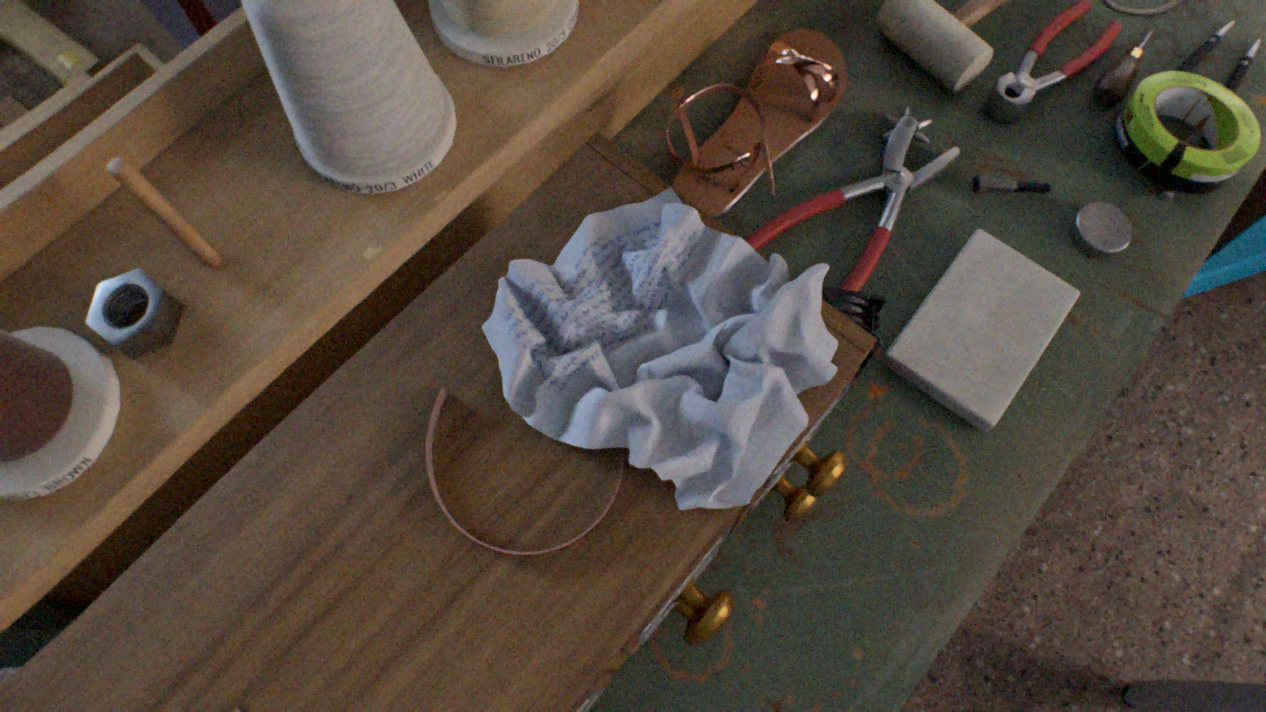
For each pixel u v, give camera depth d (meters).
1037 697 1.415
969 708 1.410
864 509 0.639
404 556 0.430
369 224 0.365
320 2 0.288
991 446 0.658
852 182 0.748
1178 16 0.824
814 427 0.500
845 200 0.730
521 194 0.696
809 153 0.759
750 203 0.739
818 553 0.626
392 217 0.367
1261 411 1.607
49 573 0.315
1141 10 0.824
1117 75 0.756
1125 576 1.491
